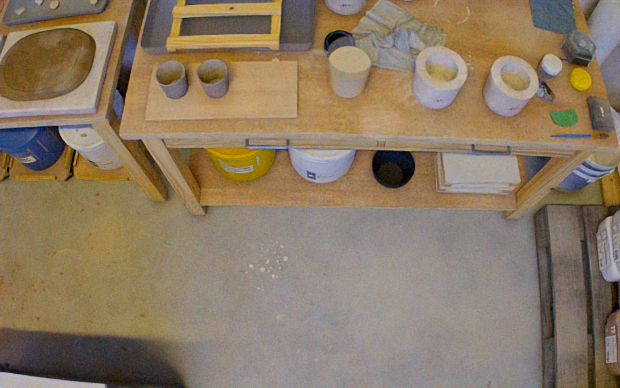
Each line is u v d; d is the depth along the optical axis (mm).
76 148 1795
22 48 1338
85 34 1350
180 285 1993
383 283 1998
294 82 1354
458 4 1461
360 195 1964
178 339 1924
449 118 1332
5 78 1305
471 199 1959
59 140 2010
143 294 1979
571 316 1802
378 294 1984
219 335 1932
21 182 2132
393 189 1971
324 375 1885
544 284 1967
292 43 1404
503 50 1408
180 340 1923
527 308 1959
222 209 2093
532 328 1932
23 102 1312
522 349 1906
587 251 1894
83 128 1815
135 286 1989
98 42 1372
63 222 2072
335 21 1431
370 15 1414
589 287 1858
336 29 1422
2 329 1914
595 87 1376
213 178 1985
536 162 2164
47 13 1462
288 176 1987
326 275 2008
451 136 1315
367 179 1984
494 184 1899
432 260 2027
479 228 2068
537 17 1449
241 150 1738
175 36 1344
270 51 1397
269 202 1954
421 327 1942
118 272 2006
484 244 2046
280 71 1365
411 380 1876
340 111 1336
